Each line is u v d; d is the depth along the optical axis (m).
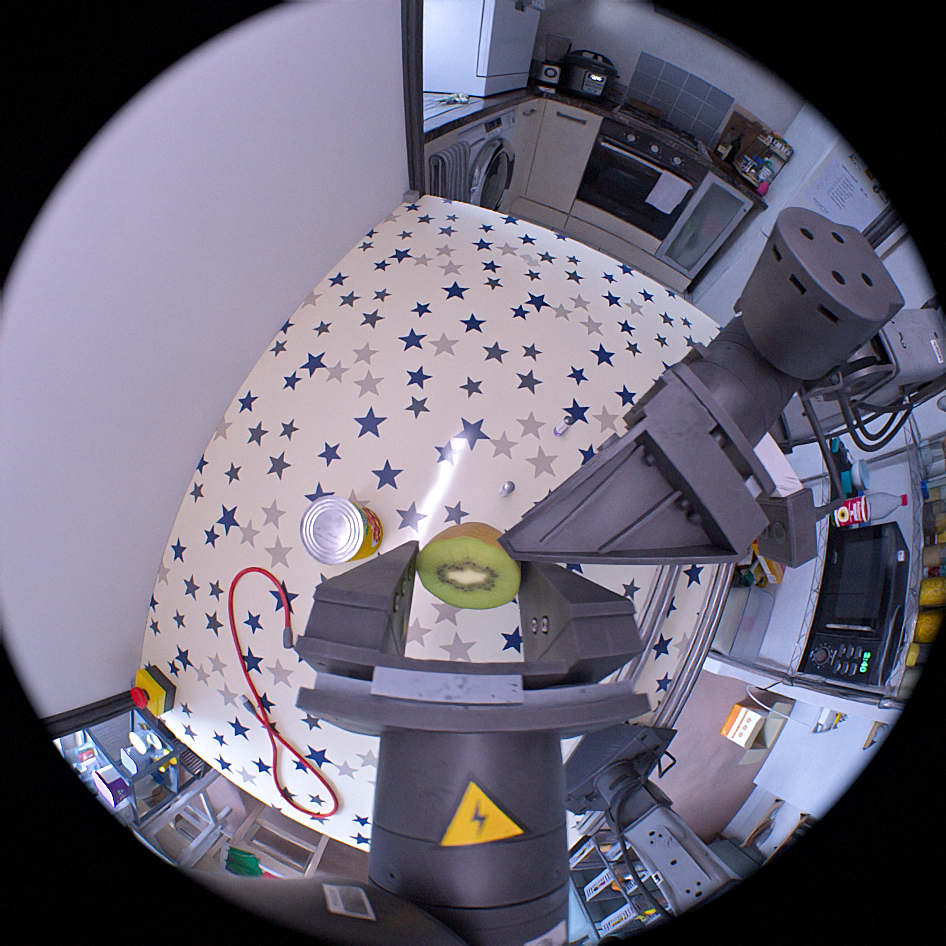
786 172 0.516
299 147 0.261
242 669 0.338
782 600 0.823
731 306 1.333
